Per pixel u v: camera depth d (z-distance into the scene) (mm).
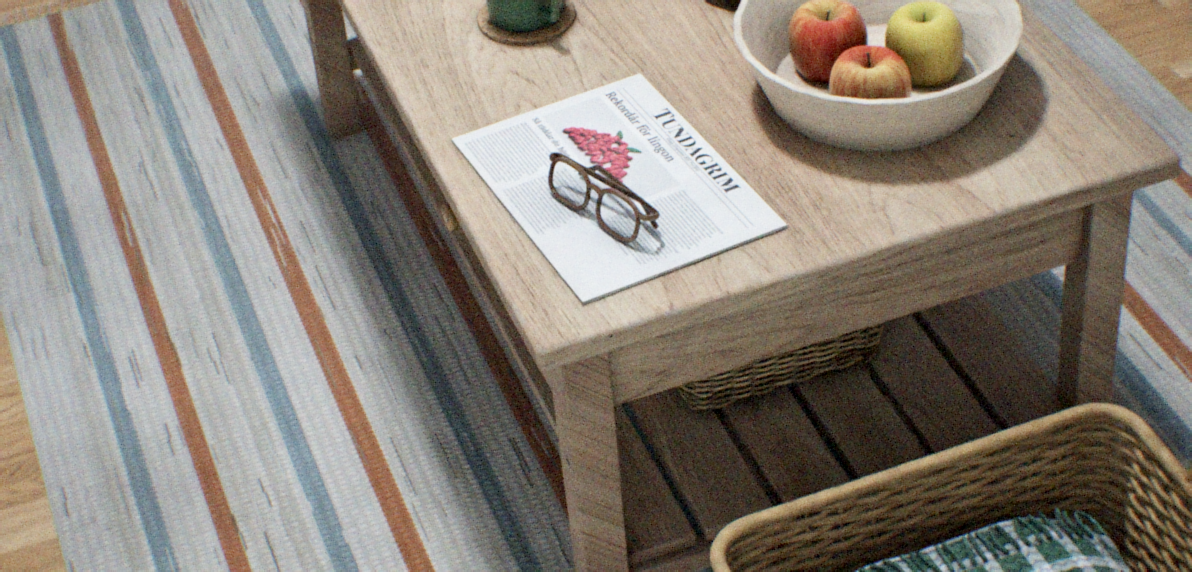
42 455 2460
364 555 2298
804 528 1938
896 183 1961
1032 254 2030
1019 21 2012
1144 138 1985
